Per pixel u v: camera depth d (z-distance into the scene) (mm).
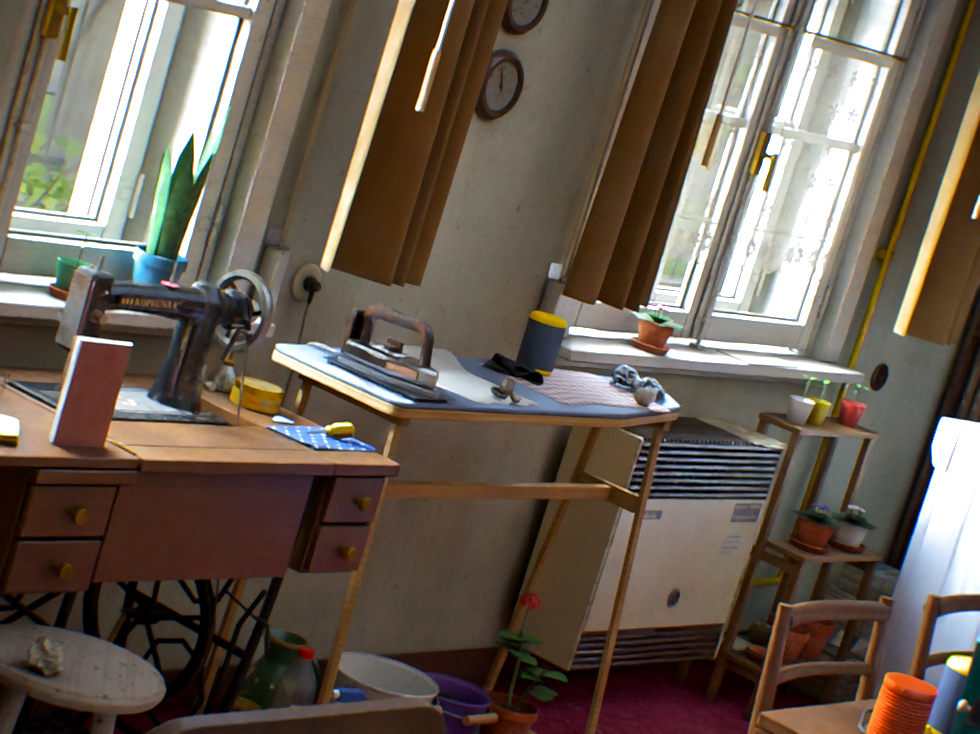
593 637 6320
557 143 5953
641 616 6450
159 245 5016
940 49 7085
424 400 5087
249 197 5223
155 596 4935
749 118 6586
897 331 7050
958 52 7106
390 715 3071
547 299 6096
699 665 7225
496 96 5706
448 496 5504
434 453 5998
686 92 5793
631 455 6194
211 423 4760
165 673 5531
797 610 4235
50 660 4147
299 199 5357
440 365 5460
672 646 6618
